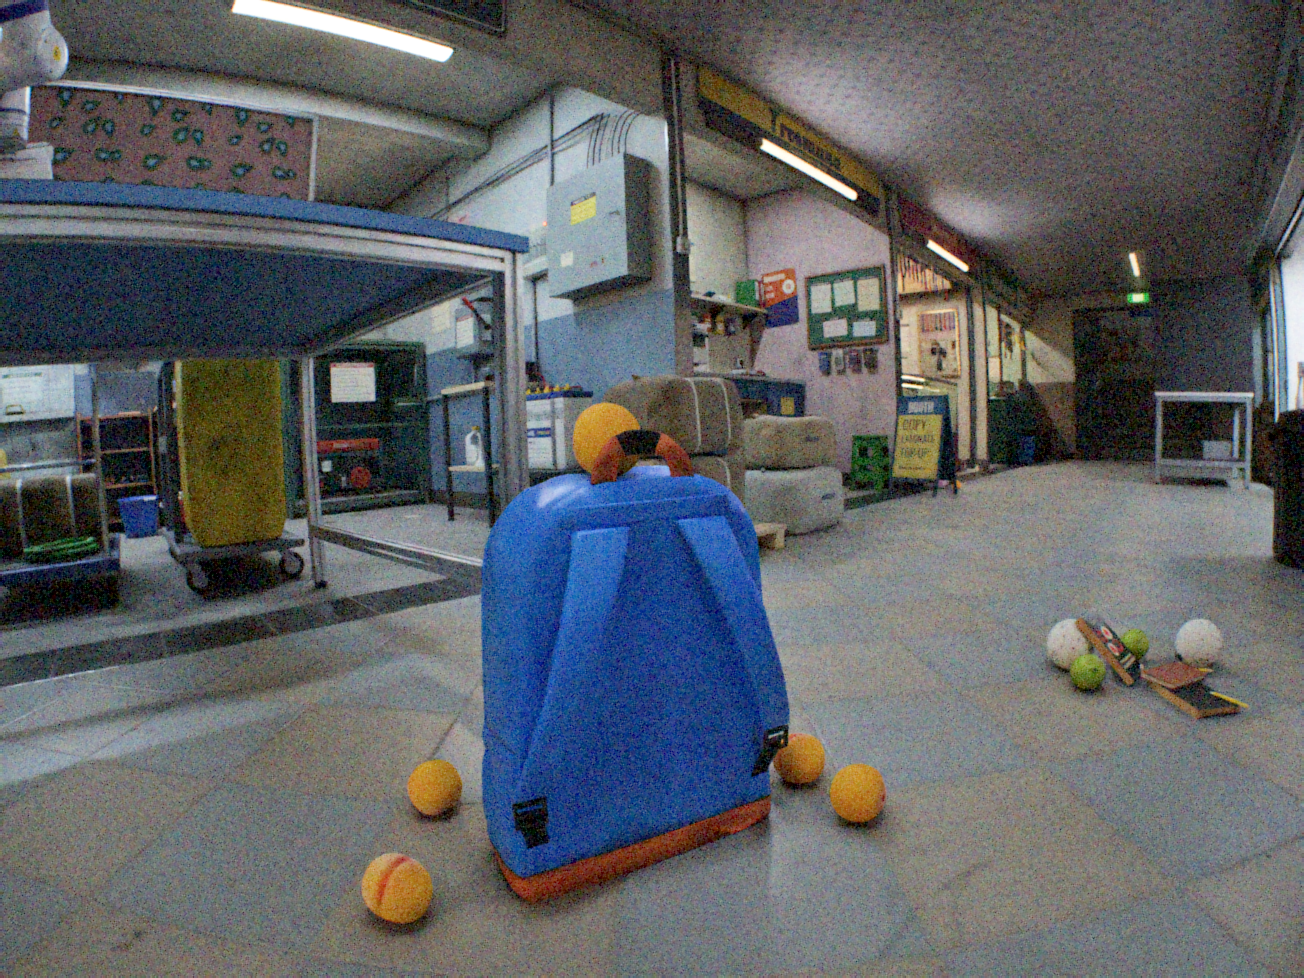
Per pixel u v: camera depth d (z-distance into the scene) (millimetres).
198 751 901
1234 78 2205
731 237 5450
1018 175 4160
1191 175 3526
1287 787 580
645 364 3119
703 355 4555
